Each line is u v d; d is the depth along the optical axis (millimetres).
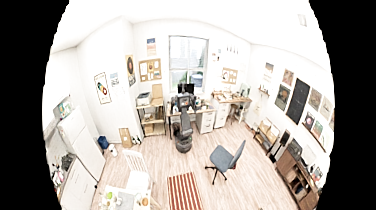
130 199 634
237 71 2701
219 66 2499
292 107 1069
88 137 937
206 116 2352
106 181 1103
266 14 563
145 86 2229
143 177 1127
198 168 1799
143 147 2116
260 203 936
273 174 1293
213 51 2249
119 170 1442
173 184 1490
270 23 674
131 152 1016
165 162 1870
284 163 1053
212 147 2265
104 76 1210
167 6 1079
